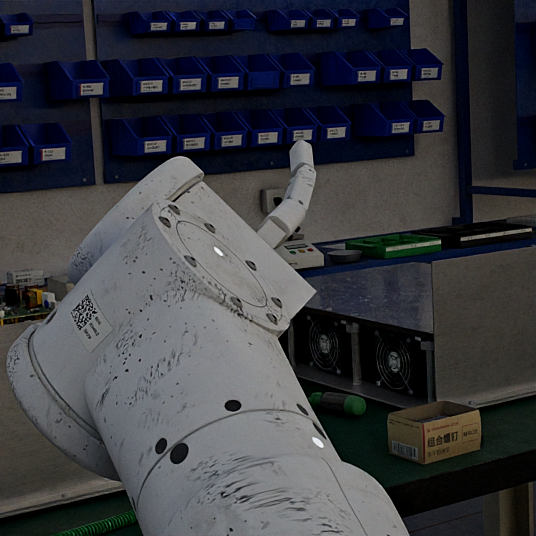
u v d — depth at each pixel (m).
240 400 0.441
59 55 4.209
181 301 0.479
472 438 1.664
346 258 4.187
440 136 5.138
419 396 1.933
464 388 1.874
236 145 4.361
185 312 0.475
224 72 4.446
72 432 0.499
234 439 0.426
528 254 1.917
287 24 4.516
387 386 1.977
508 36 5.280
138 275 0.491
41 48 4.173
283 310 0.533
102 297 0.498
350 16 4.711
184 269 0.483
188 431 0.434
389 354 1.960
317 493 0.402
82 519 1.480
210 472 0.419
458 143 5.117
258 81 4.382
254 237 0.592
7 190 4.158
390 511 0.419
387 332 1.960
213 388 0.445
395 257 4.280
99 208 4.364
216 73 4.495
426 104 4.906
